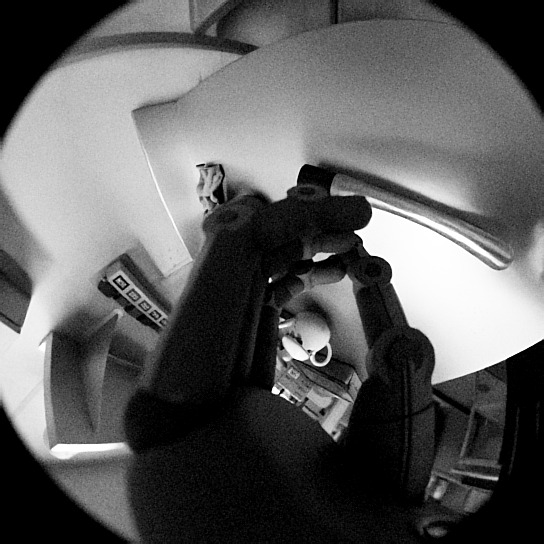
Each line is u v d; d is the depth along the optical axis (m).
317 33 0.056
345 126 0.106
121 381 0.339
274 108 0.132
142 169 0.260
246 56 0.098
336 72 0.077
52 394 0.100
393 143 0.091
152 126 0.209
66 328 0.219
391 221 0.132
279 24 0.198
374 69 0.061
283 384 0.808
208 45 0.142
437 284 0.126
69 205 0.166
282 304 0.080
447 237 0.087
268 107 0.134
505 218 0.055
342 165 0.132
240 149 0.201
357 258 0.072
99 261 0.264
